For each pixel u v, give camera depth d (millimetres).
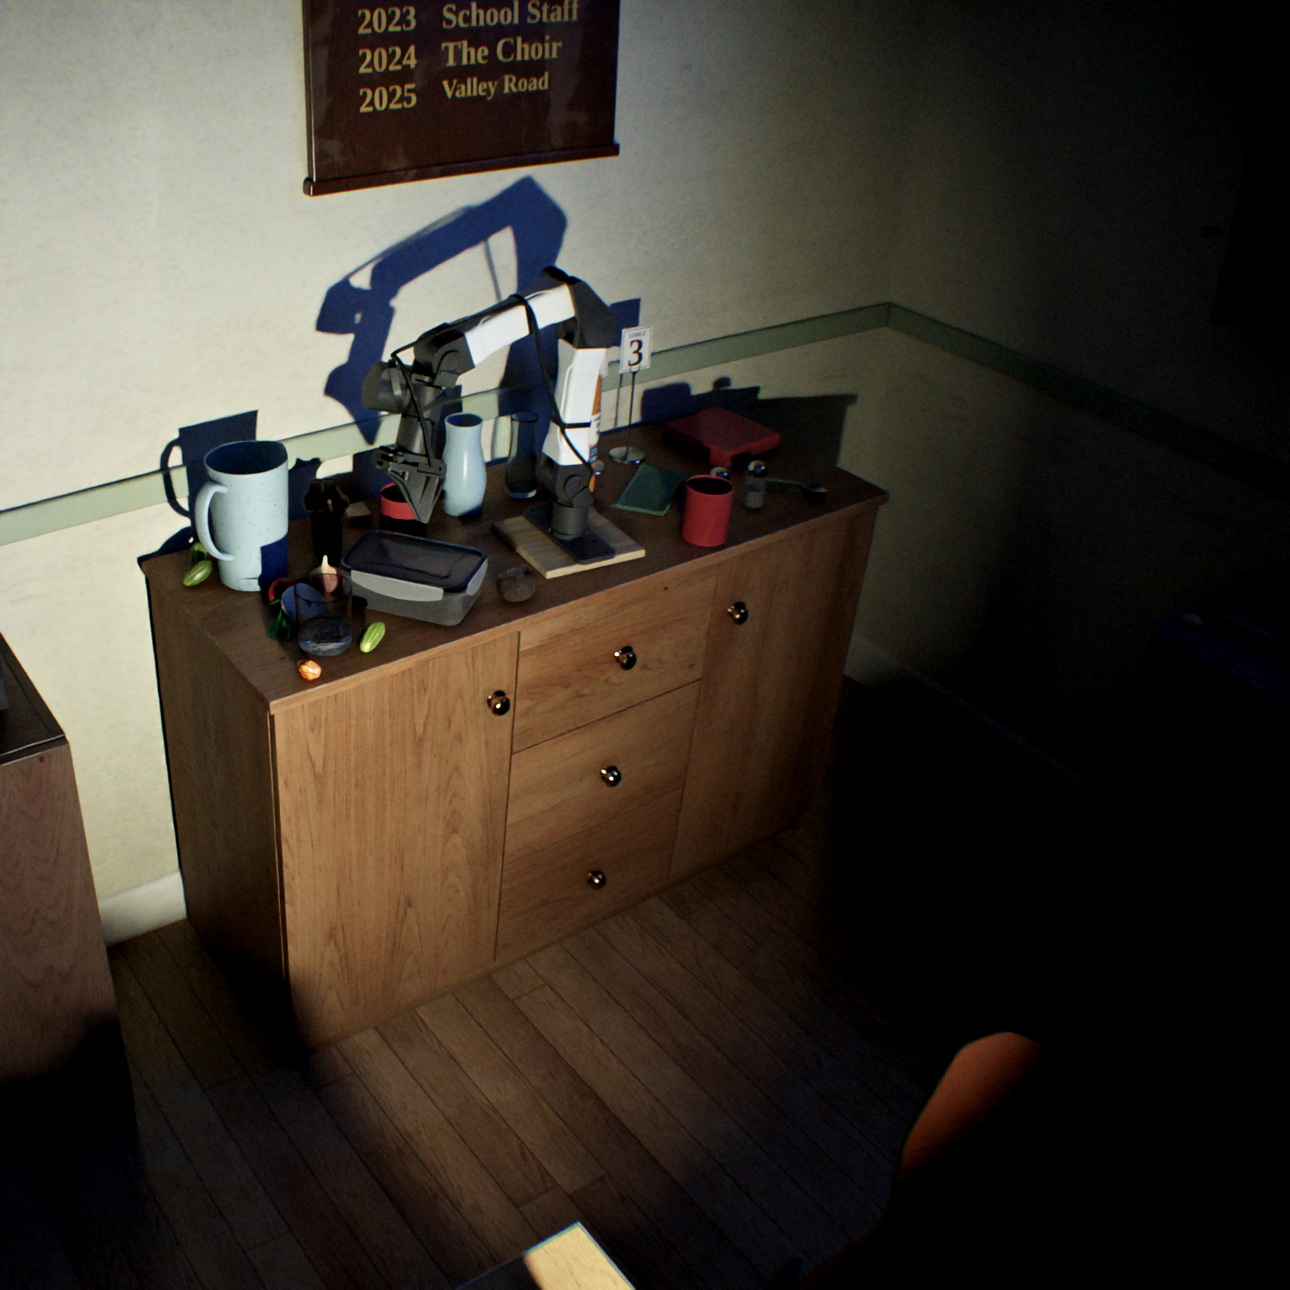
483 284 2257
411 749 1999
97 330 1957
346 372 2209
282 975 2145
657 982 2409
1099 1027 2205
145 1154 2125
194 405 2099
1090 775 2639
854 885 2596
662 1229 1948
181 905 2594
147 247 1931
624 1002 2371
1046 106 2280
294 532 2227
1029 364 2496
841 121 2485
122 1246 1970
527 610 1983
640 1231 1949
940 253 2636
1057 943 2378
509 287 2287
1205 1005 2035
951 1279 1384
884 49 2450
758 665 2351
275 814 1953
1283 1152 1901
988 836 2692
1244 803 1893
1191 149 2033
